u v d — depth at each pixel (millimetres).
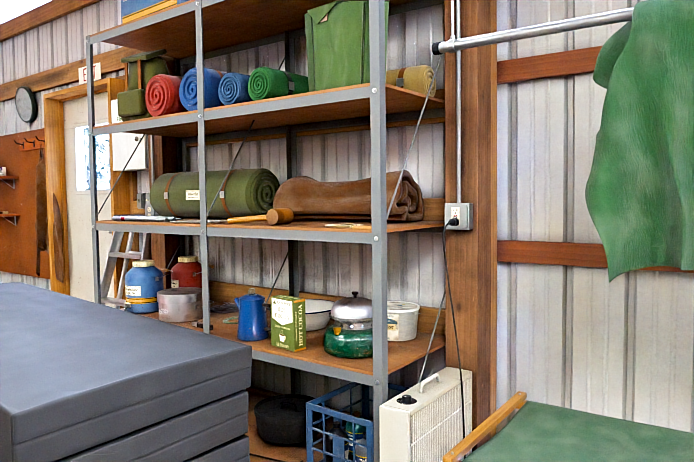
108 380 1117
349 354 2105
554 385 2287
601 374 2176
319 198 2514
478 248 2194
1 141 4919
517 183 2341
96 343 1367
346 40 2048
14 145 4769
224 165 3288
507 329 2398
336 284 2837
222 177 2870
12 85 4788
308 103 2059
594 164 1468
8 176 4671
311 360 2113
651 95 1422
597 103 2137
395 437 1830
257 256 3162
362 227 1960
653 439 1831
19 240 4799
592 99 2145
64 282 4358
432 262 2510
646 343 2076
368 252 2711
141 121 2678
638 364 2096
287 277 3034
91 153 2952
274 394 3094
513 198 2370
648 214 1468
